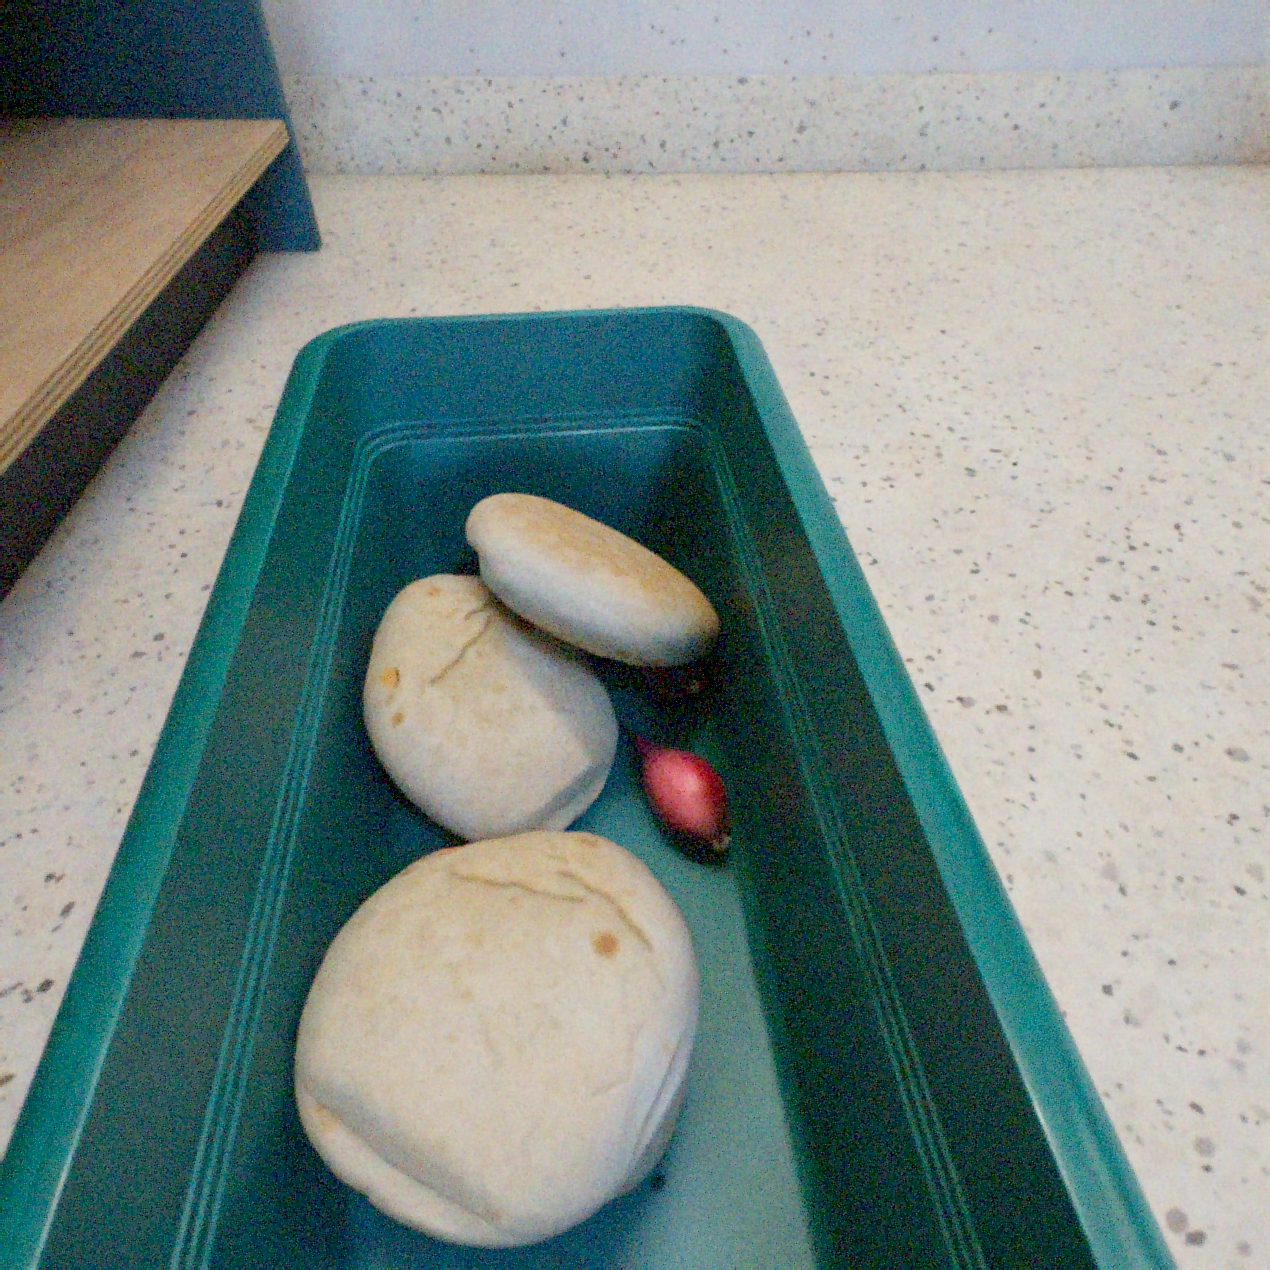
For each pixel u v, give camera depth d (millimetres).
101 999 186
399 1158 238
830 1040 288
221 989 231
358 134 1027
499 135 1029
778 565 335
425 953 266
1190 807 417
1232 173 1043
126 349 651
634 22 958
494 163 1050
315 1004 265
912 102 1012
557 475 471
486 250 896
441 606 375
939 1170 212
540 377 436
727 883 378
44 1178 163
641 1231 290
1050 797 421
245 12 753
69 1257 162
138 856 211
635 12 952
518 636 388
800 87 999
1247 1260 293
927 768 229
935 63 989
